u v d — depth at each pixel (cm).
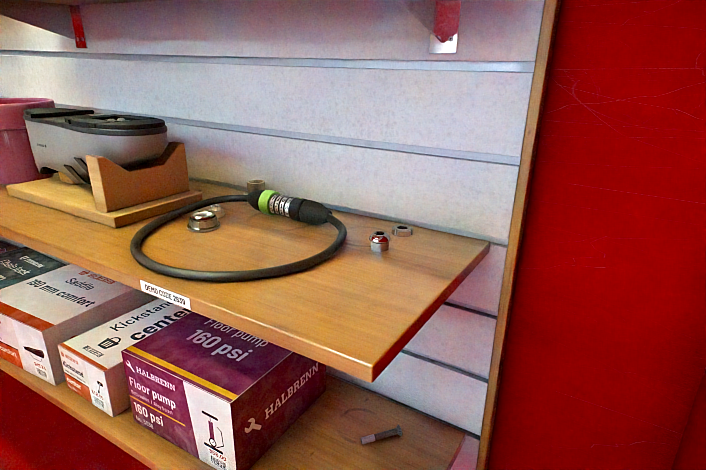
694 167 45.2
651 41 44.1
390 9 54.1
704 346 49.4
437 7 48.6
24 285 85.6
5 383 128.8
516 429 64.4
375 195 62.8
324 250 50.1
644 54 44.6
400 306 41.1
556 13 45.9
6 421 115.8
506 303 57.3
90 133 59.0
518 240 54.2
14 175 76.2
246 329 39.5
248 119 70.6
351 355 34.3
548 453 63.0
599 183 49.8
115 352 70.2
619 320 53.0
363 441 64.0
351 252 52.3
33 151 70.9
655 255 49.2
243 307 40.7
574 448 60.7
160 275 46.3
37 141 68.8
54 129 65.3
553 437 61.8
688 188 46.0
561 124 50.0
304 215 59.3
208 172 78.9
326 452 63.1
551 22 45.9
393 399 73.7
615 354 54.4
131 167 62.8
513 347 60.9
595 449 59.3
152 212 62.5
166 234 56.8
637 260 50.2
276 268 46.0
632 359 53.6
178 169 67.0
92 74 87.2
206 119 75.3
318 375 71.5
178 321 70.8
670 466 55.1
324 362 35.7
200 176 80.2
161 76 77.7
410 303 41.7
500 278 57.0
